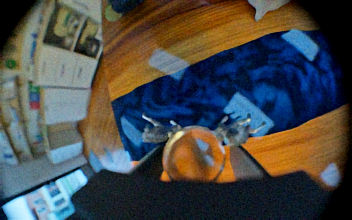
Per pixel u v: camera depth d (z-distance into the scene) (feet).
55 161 4.663
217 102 0.396
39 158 4.209
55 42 2.468
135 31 0.481
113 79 0.612
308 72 0.194
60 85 2.988
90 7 1.866
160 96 0.496
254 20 0.242
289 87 0.252
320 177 0.201
